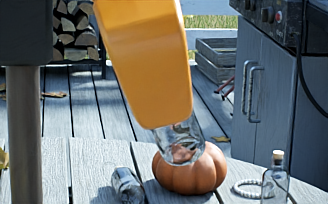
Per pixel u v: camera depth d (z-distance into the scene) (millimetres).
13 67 796
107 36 465
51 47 787
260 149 2449
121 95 4263
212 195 1130
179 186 1102
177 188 1107
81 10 4616
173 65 467
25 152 824
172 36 461
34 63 788
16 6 763
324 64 2099
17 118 812
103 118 3786
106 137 3514
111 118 3791
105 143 1339
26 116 811
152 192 1136
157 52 462
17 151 824
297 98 2120
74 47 4497
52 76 4550
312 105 2132
